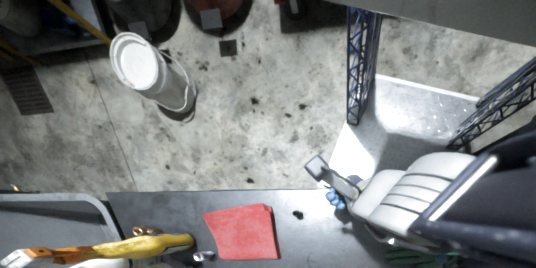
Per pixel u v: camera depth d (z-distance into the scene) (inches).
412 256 16.22
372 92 32.01
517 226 2.61
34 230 27.50
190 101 41.61
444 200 3.75
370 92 32.05
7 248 25.54
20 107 48.69
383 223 5.33
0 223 24.84
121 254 13.63
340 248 17.03
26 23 36.19
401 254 15.97
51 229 29.01
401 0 5.52
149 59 33.61
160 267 16.85
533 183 2.49
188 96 40.64
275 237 17.32
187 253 19.88
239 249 17.81
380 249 16.50
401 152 35.08
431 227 3.52
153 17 34.25
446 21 5.74
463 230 2.80
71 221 30.92
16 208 25.55
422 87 30.83
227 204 16.82
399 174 6.32
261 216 15.96
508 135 27.38
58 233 29.73
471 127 26.80
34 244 27.64
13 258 9.30
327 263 17.89
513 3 4.96
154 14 33.93
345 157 36.80
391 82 31.11
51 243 29.16
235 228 16.94
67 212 30.06
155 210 18.20
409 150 34.76
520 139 2.78
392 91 31.58
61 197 19.19
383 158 35.92
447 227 3.11
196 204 17.28
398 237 5.63
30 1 35.24
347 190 7.51
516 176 2.81
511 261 3.46
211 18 32.08
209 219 16.55
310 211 15.98
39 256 9.23
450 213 3.76
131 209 18.56
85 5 35.06
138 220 19.00
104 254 12.87
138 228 17.54
